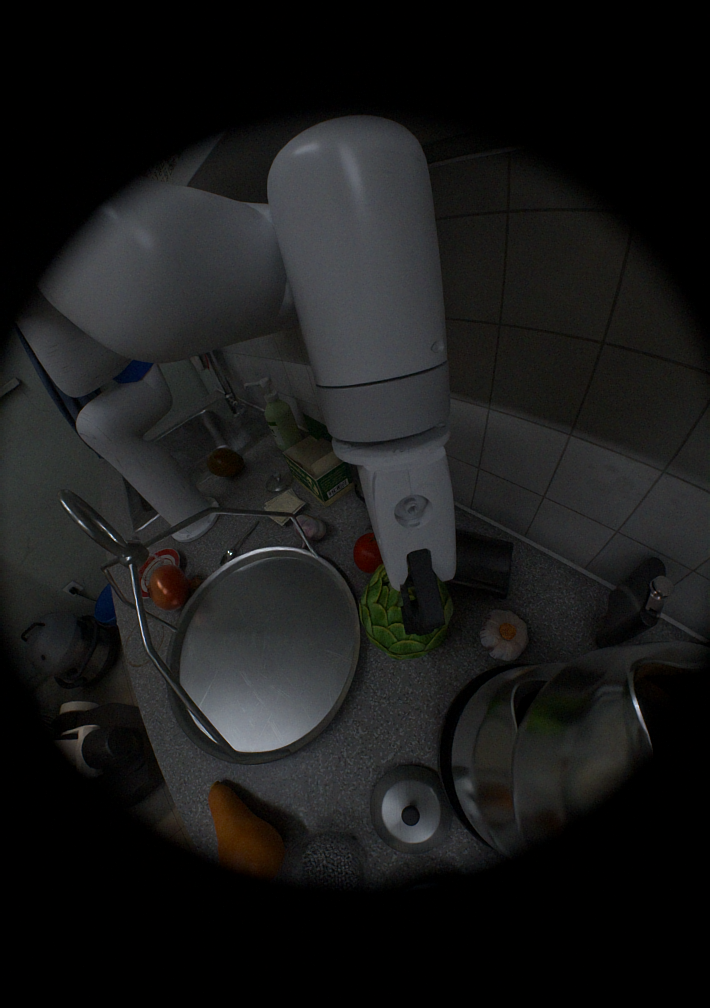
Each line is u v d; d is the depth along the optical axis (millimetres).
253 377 783
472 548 387
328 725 285
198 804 232
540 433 285
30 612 1062
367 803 224
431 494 138
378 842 196
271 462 670
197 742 268
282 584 425
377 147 65
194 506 519
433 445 138
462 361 302
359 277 90
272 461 672
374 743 265
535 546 390
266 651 355
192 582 440
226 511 260
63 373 272
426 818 197
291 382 634
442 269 245
